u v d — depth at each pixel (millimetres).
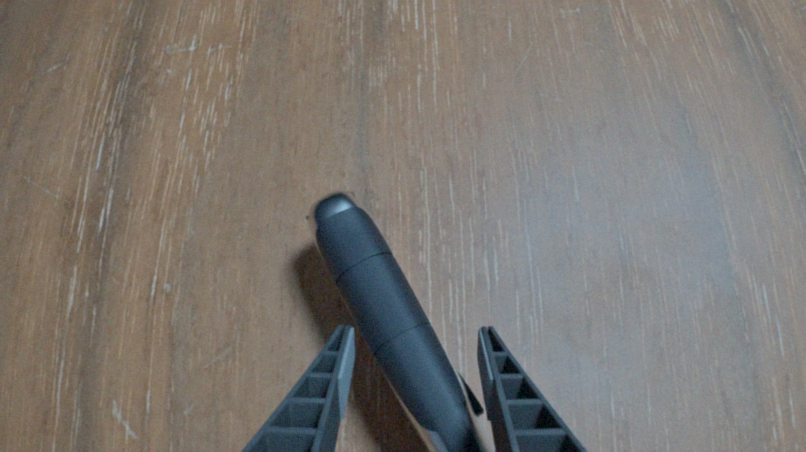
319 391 153
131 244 240
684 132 239
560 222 228
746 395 195
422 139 247
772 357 199
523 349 210
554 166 238
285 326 221
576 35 263
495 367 155
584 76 254
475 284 221
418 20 273
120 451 206
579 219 228
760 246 217
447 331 215
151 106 267
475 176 239
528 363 208
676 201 227
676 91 247
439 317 217
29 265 240
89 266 237
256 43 276
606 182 233
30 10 309
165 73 275
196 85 270
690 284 214
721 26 261
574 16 268
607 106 247
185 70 274
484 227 230
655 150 237
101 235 243
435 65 262
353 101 258
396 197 238
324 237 189
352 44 271
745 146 234
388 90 258
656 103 246
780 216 221
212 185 247
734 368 199
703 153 235
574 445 120
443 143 246
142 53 282
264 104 261
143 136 261
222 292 228
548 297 217
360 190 240
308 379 152
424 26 271
